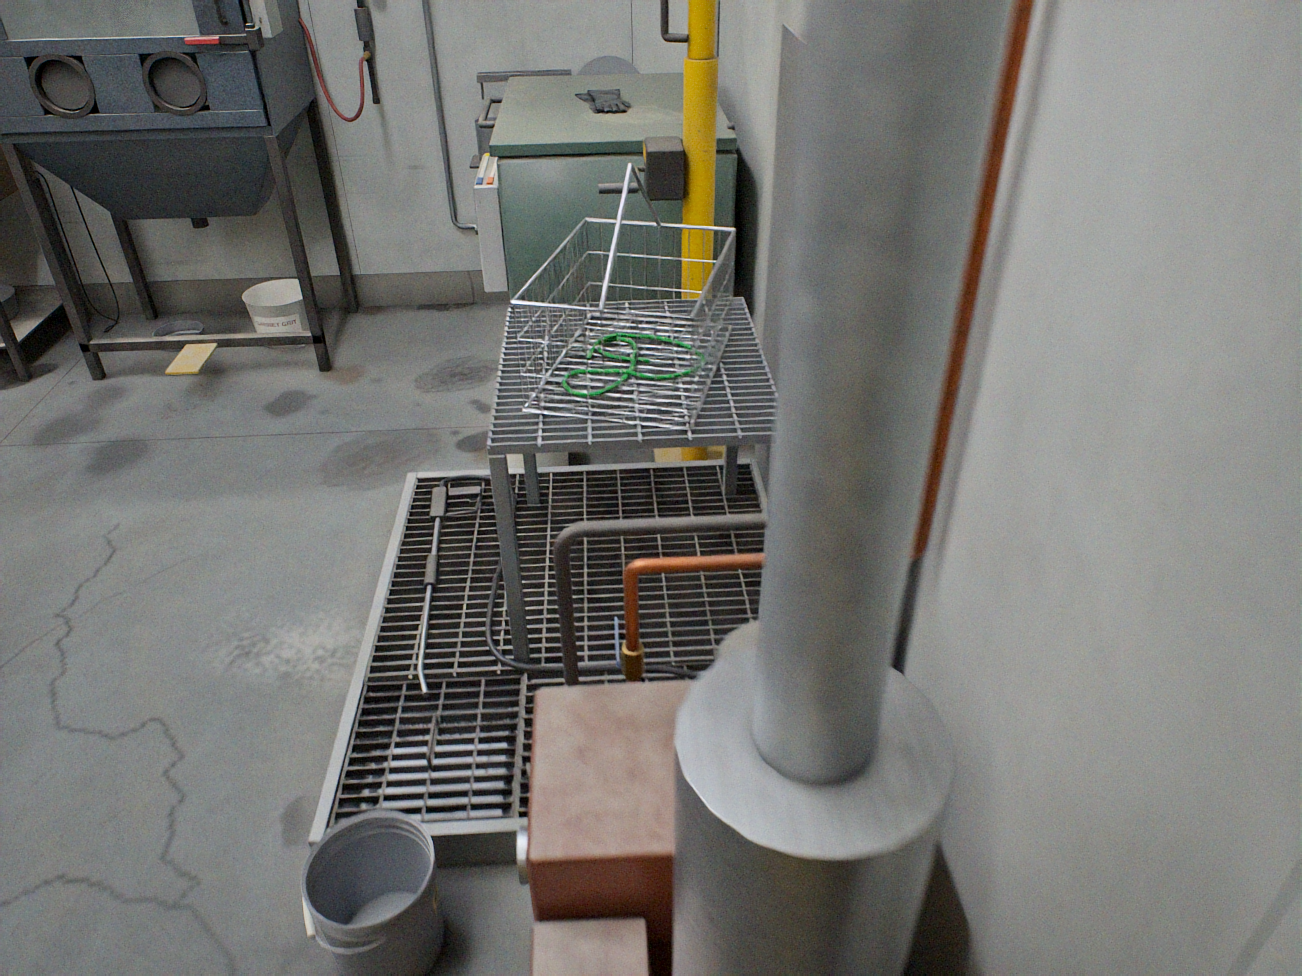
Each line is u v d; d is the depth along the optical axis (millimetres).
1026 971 1215
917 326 618
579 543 2657
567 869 1259
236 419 3448
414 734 2111
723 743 919
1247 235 742
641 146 2794
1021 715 1196
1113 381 946
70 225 3991
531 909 1855
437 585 2656
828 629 766
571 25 3666
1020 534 1176
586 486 2886
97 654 2456
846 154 563
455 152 3911
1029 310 1125
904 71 526
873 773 887
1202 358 804
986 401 1263
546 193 2856
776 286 2504
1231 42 751
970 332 1308
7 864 1953
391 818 1765
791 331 659
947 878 1498
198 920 1846
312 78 3721
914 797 864
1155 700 897
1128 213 906
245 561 2766
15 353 3650
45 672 2405
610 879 1278
